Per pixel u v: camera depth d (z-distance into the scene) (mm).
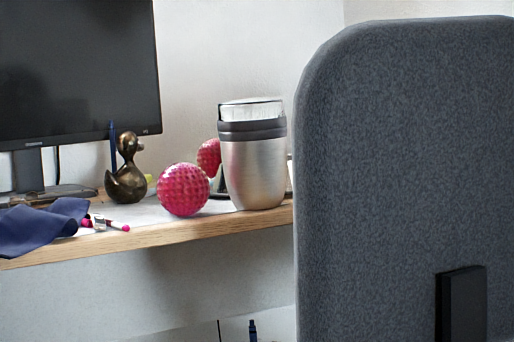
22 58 1993
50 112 2026
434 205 1171
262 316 2459
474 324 1192
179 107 2330
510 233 1259
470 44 1171
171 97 2319
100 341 2140
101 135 2080
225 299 2274
